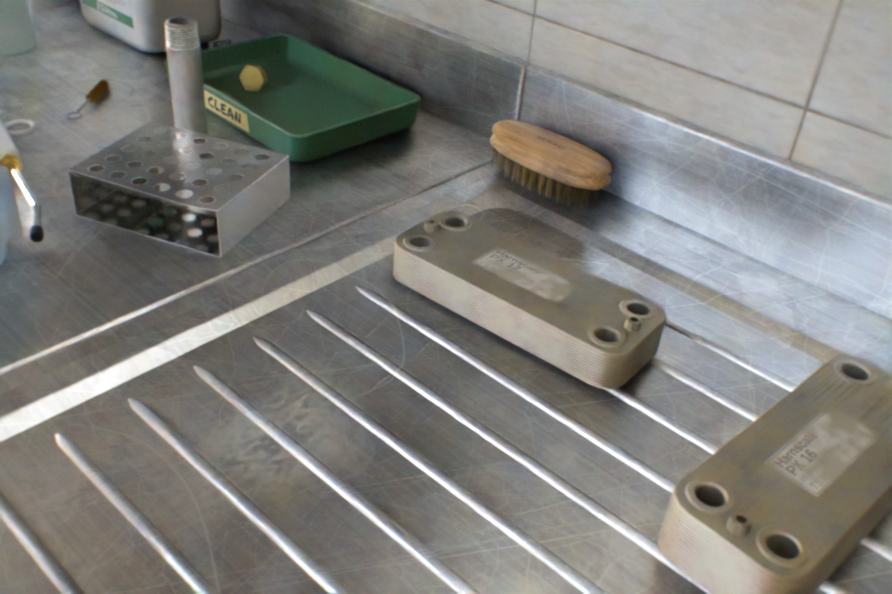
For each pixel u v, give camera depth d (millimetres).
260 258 647
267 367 558
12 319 568
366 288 633
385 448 507
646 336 561
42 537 441
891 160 609
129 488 470
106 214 679
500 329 593
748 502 438
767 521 429
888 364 596
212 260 640
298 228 684
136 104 849
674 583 445
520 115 803
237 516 460
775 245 676
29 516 451
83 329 565
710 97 684
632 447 522
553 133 767
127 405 521
